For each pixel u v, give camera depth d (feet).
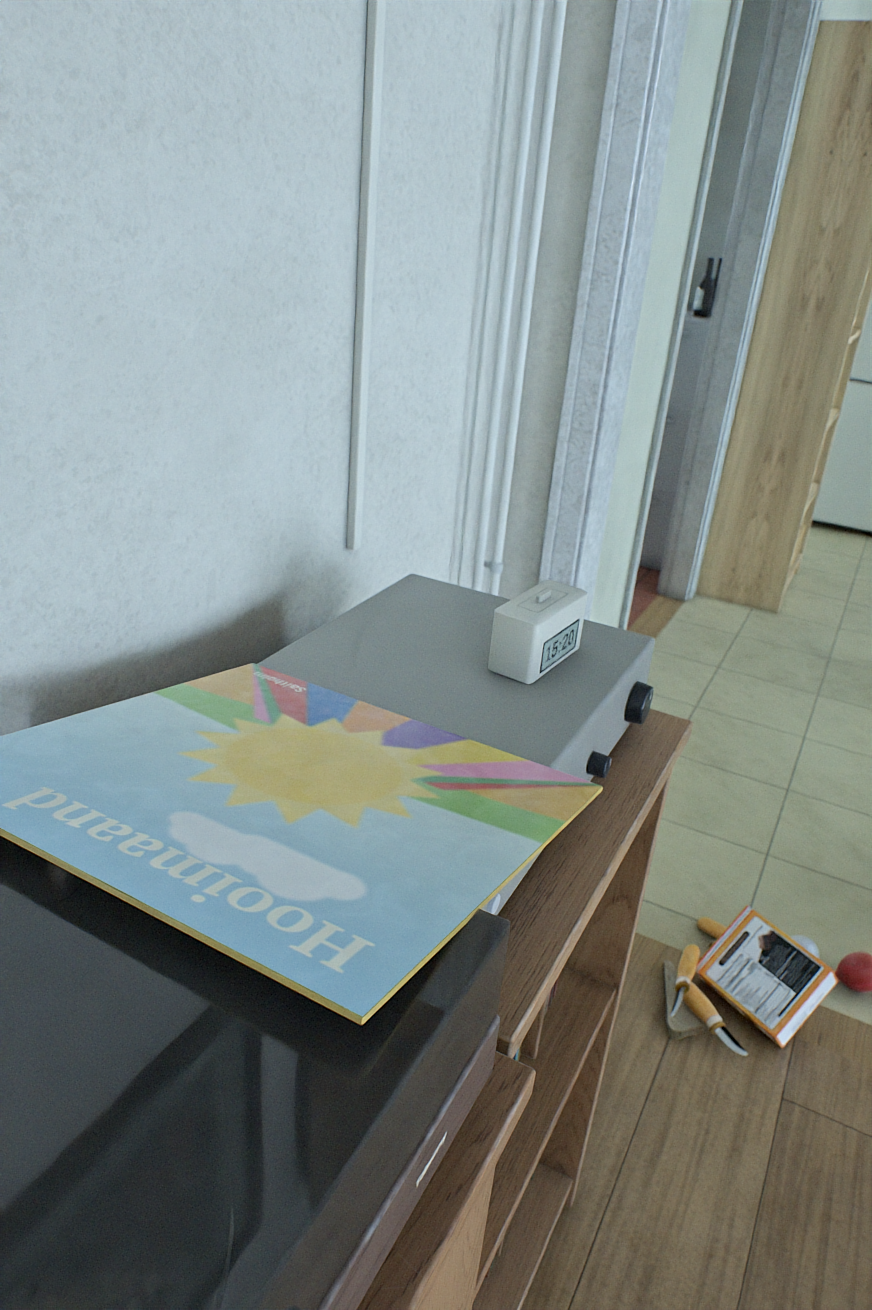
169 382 2.476
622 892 3.410
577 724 2.406
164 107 2.214
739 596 11.066
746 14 14.115
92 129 2.053
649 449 7.446
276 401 2.915
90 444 2.291
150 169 2.227
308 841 1.670
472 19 3.337
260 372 2.806
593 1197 4.242
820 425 9.982
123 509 2.451
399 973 1.347
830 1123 4.698
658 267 6.293
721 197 15.169
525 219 4.194
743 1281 3.954
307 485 3.198
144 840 1.580
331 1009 1.265
